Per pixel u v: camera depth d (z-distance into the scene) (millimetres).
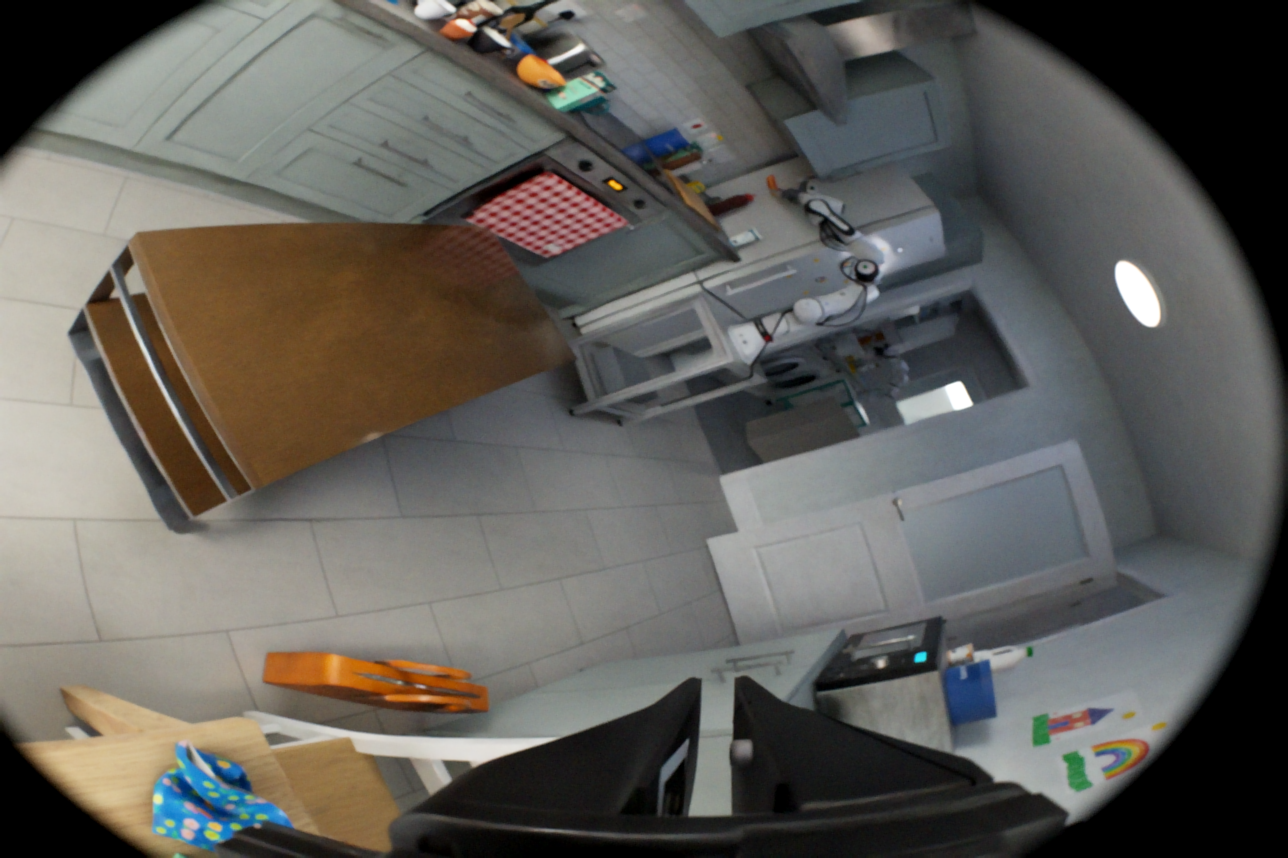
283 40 856
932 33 1300
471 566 1776
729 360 2311
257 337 939
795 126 1891
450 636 1575
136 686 817
